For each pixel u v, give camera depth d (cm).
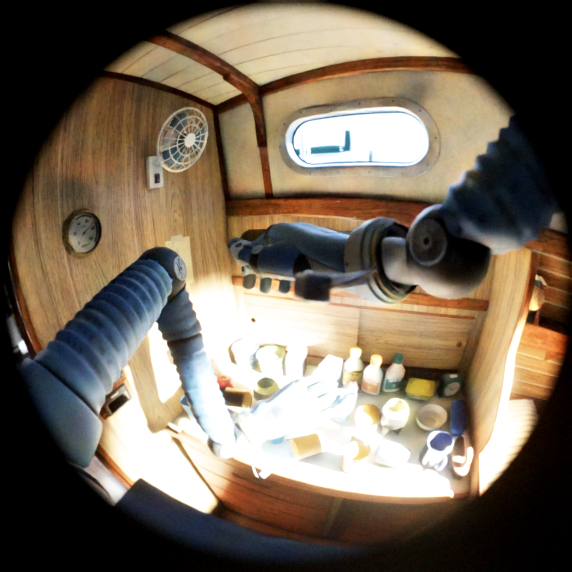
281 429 54.7
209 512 86.4
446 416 62.6
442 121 41.2
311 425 56.6
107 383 23.3
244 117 72.6
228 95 67.9
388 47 34.3
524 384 67.4
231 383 87.0
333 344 96.4
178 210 71.7
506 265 54.2
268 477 55.2
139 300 33.1
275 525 84.1
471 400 64.7
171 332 46.3
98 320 25.3
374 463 55.7
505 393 42.9
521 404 56.1
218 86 60.3
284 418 55.6
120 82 38.1
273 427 54.8
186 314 47.5
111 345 25.5
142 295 34.3
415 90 40.8
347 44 36.7
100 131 39.7
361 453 52.7
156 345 68.0
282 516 72.4
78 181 38.7
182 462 75.0
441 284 17.5
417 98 41.7
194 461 75.3
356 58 42.3
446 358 81.3
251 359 100.1
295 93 58.8
